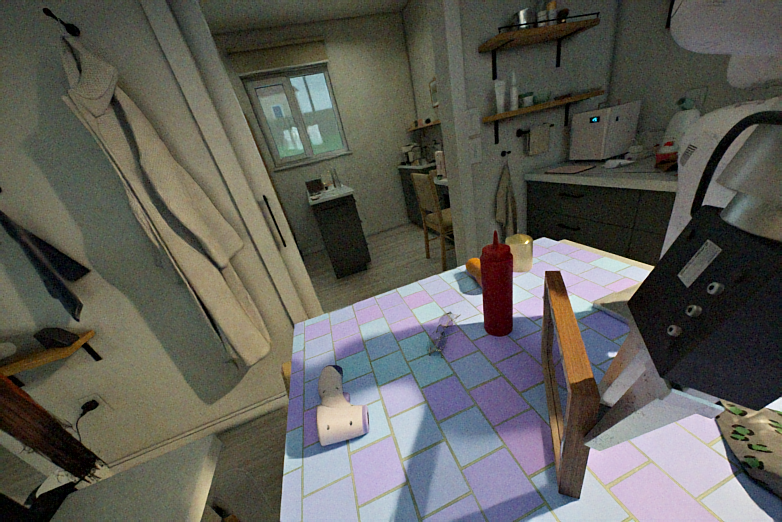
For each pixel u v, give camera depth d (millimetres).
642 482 285
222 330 1091
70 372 1137
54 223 948
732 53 157
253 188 1141
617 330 470
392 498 318
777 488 251
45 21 781
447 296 676
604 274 622
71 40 761
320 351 588
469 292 672
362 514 311
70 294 952
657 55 1259
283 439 1371
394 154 3844
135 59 866
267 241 1187
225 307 1074
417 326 595
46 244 949
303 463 377
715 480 274
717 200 356
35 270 978
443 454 350
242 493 544
